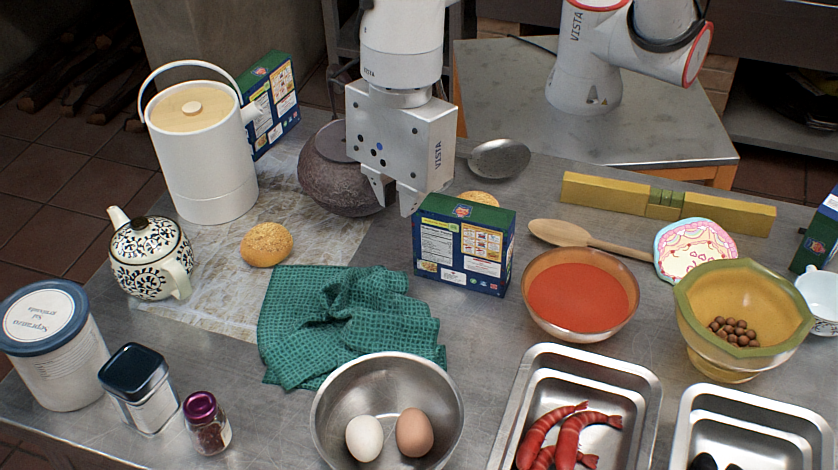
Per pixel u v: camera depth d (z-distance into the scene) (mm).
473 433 948
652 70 1398
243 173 1184
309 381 1003
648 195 1169
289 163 1308
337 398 945
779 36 2237
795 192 2529
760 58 2299
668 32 1303
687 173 1455
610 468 911
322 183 1130
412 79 755
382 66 750
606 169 1278
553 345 956
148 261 1045
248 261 1136
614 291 1054
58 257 2410
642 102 1558
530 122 1522
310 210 1227
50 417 979
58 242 2456
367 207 1151
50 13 3232
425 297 1099
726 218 1156
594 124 1513
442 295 1101
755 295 1009
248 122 1167
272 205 1237
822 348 1021
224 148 1129
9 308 936
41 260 2403
